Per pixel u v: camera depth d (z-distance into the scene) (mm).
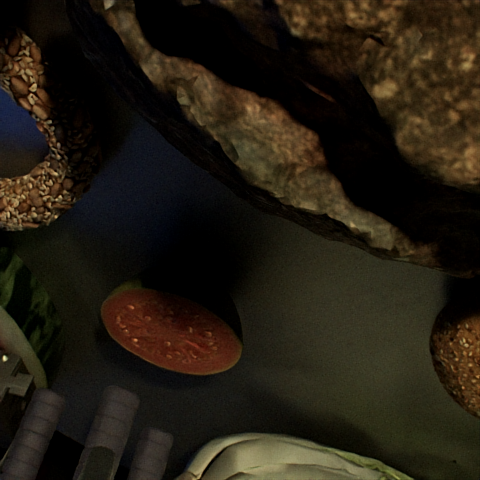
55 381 468
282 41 132
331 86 137
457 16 119
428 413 371
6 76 260
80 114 272
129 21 152
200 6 139
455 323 282
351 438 412
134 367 424
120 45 156
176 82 153
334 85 137
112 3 152
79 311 397
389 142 140
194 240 325
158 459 327
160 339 338
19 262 375
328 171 157
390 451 410
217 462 367
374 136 140
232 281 338
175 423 462
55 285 385
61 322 410
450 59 122
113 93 275
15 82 260
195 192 302
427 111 127
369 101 129
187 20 154
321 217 160
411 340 332
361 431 403
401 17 122
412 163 132
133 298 320
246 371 392
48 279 382
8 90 264
